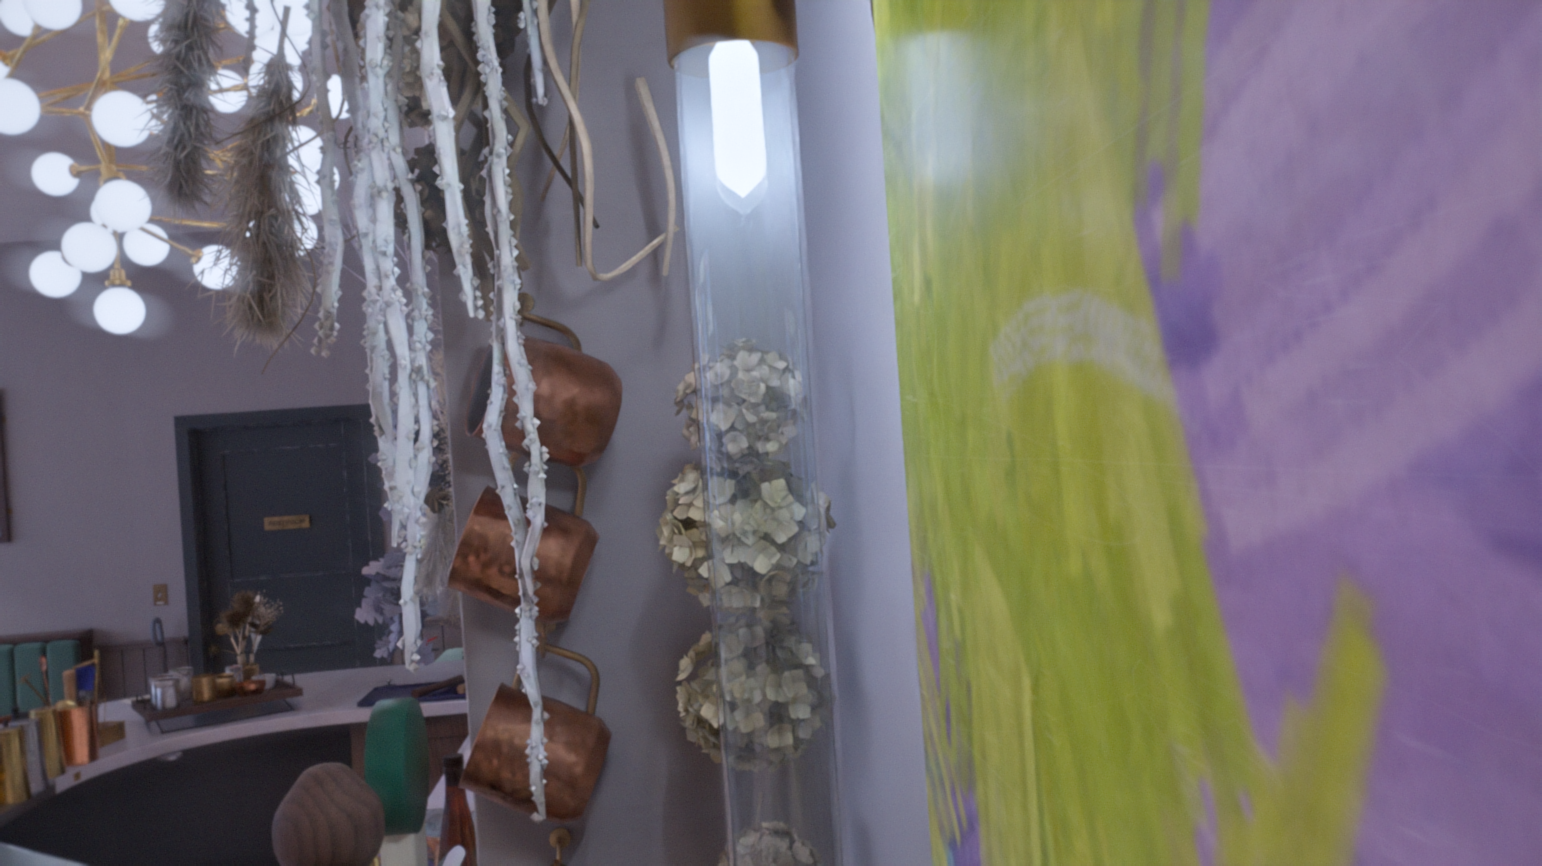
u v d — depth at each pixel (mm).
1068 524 263
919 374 399
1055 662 278
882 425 720
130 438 6884
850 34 737
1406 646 145
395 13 756
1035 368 278
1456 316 132
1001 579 318
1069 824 276
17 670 6634
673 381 1086
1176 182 198
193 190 909
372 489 6975
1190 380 198
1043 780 293
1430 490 138
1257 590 181
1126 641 234
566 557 994
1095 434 243
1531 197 120
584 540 1008
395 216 1008
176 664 6896
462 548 986
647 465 1083
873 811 853
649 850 1081
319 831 622
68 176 2727
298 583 7027
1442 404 135
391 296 708
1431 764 142
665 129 1087
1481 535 130
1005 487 309
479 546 986
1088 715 258
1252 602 182
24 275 6844
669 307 1086
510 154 901
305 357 6966
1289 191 164
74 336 6863
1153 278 210
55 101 2486
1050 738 286
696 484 834
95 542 6864
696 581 852
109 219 2214
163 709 3857
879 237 690
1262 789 183
